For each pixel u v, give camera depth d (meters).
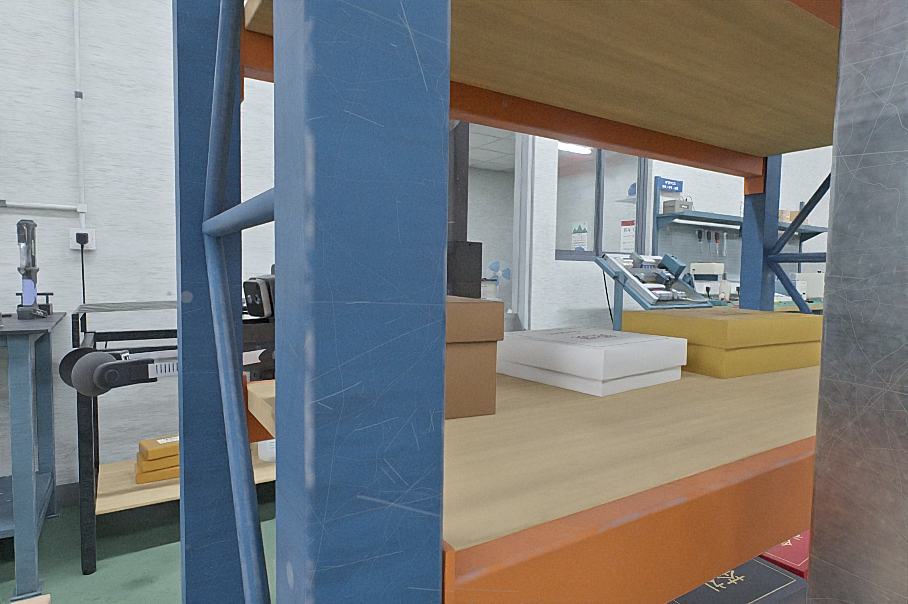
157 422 2.379
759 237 0.975
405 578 0.181
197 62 0.455
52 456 2.115
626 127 0.761
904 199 0.221
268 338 0.589
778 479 0.322
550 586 0.221
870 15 0.230
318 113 0.155
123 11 2.220
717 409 0.445
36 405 2.079
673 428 0.388
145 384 2.345
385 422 0.173
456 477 0.289
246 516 0.354
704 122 0.747
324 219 0.158
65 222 2.157
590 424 0.394
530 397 0.477
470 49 0.515
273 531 2.040
